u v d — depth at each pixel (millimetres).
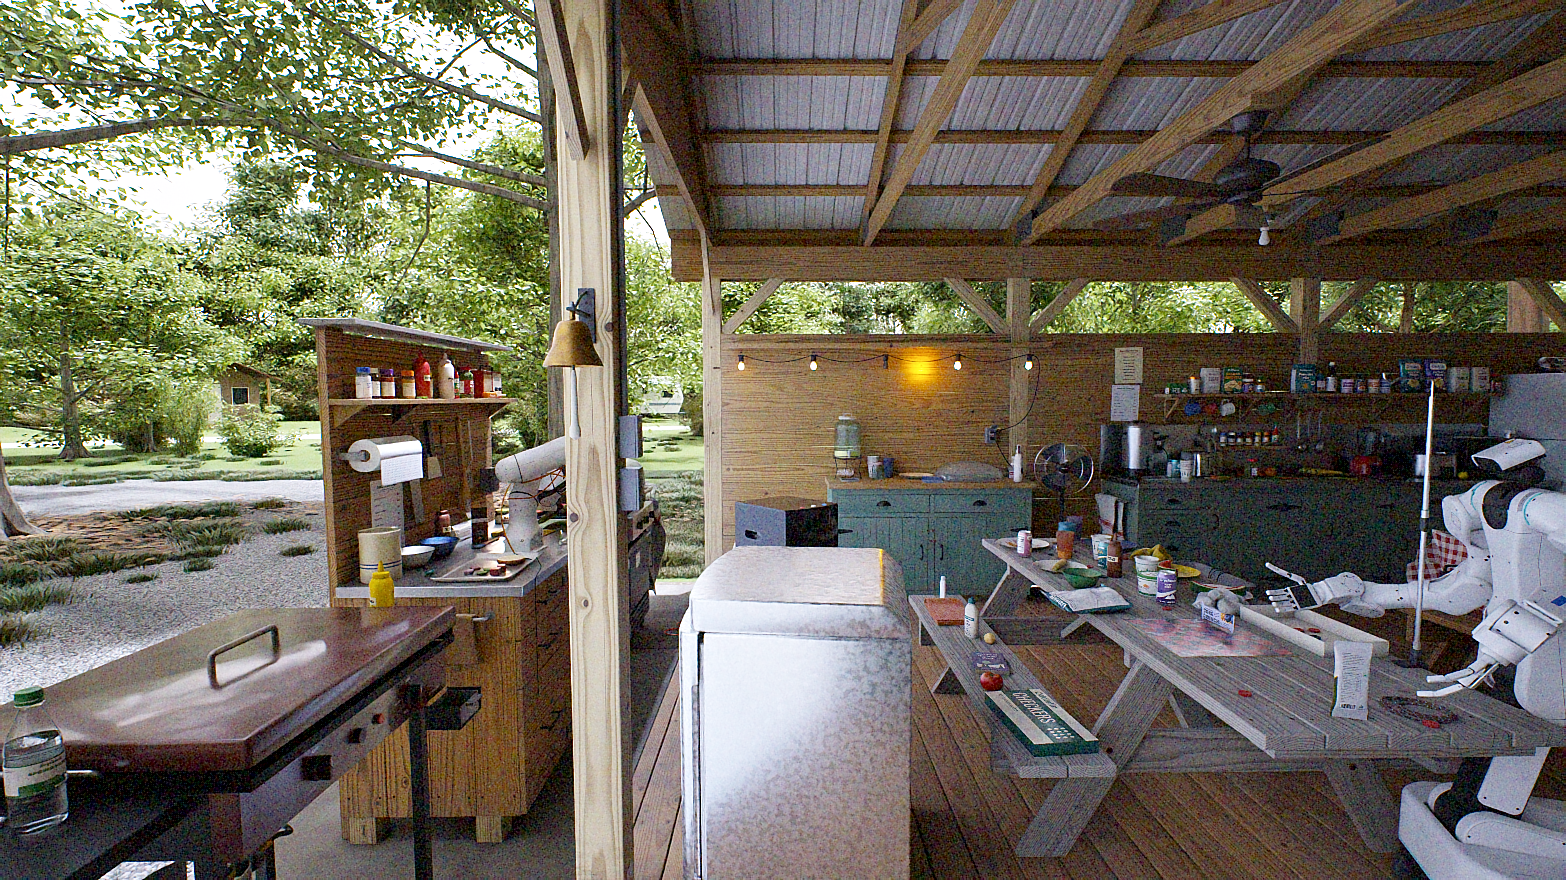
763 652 1922
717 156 4958
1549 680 1734
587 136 1904
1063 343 5582
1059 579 3016
